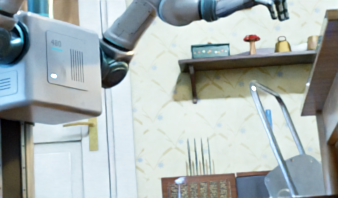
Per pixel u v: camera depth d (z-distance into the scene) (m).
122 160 3.899
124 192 3.866
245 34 4.003
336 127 1.948
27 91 2.111
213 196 3.392
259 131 3.896
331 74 1.835
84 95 2.257
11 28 2.095
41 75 2.147
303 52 3.790
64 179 3.916
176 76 3.982
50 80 2.166
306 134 3.878
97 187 3.890
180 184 3.412
